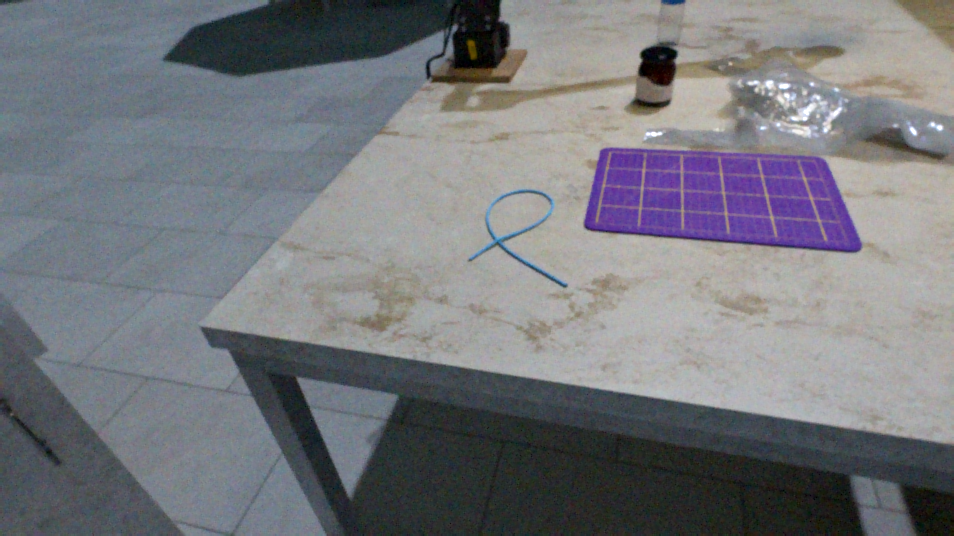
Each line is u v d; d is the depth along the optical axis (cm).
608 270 60.2
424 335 54.7
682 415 46.9
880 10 123.8
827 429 43.4
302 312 59.0
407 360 52.6
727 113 88.7
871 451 43.6
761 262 59.0
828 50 107.0
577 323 54.2
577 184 75.2
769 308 53.5
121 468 97.3
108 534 100.0
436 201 74.8
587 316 54.8
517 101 100.2
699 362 49.0
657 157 78.6
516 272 61.3
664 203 69.1
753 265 58.8
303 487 80.0
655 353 50.3
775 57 106.4
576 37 127.4
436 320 56.3
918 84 91.1
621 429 51.9
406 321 56.5
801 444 45.2
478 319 55.8
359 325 56.7
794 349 49.3
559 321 54.6
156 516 106.6
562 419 53.4
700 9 136.8
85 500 94.3
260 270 65.8
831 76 96.8
